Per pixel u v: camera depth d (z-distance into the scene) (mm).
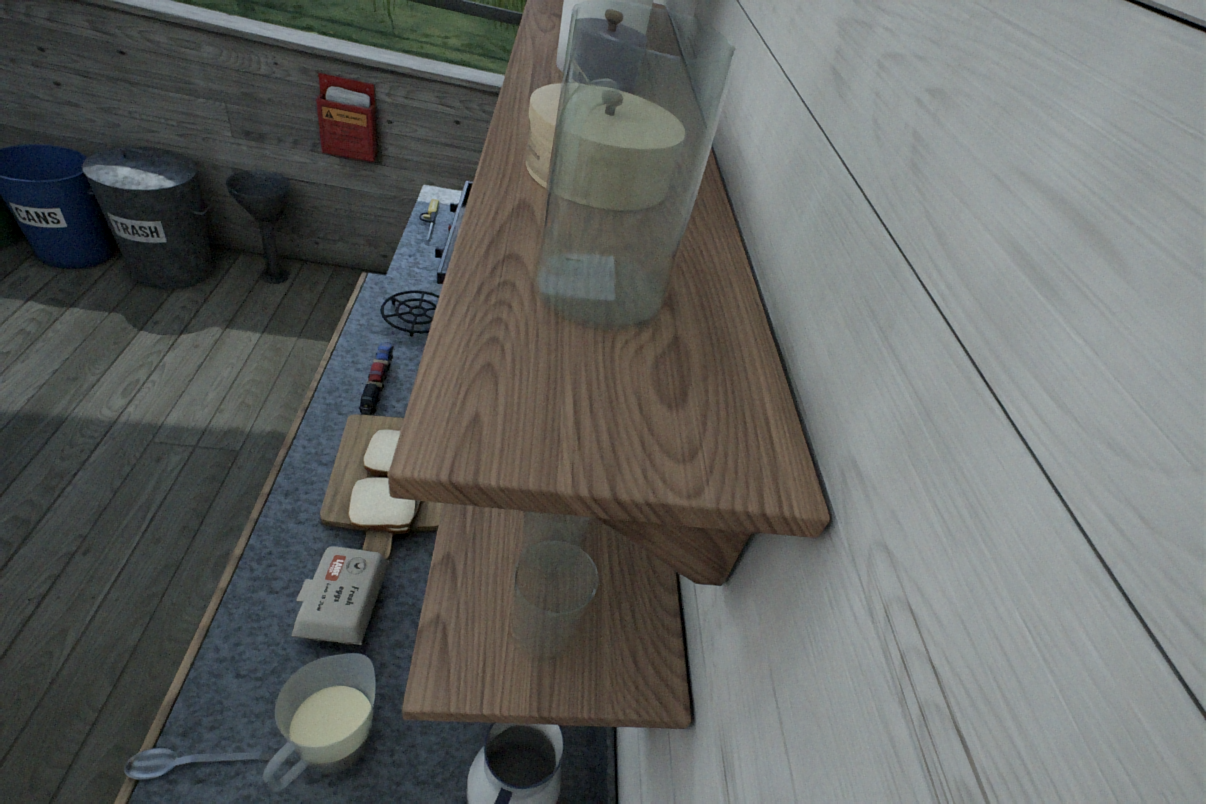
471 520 735
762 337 542
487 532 728
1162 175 227
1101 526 233
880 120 424
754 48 714
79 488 2112
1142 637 214
